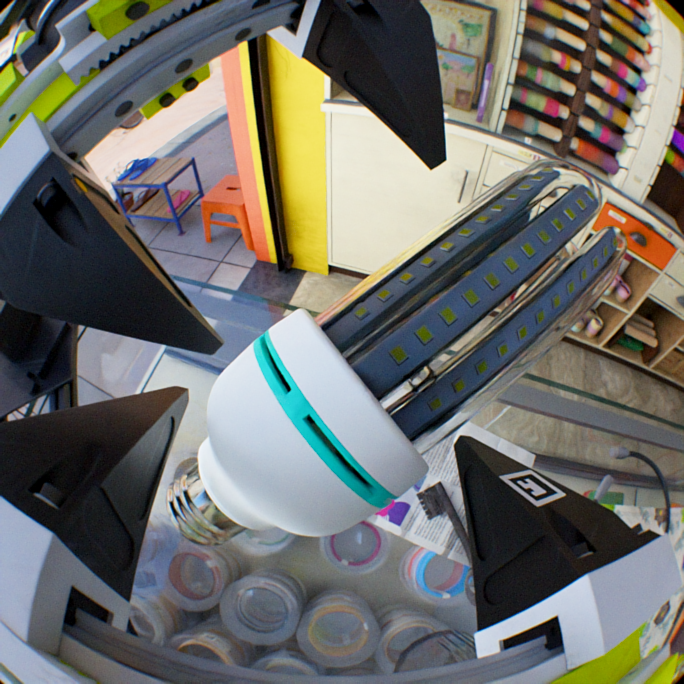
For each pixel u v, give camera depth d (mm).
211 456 82
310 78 855
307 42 74
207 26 54
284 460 67
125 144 2924
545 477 77
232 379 79
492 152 890
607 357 1445
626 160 656
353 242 1450
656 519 224
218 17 52
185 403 89
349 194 1241
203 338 77
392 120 85
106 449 51
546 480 75
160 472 72
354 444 66
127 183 1595
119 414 64
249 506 75
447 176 1034
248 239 1732
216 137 2686
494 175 958
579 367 1425
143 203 1868
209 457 83
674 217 757
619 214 821
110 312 63
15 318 268
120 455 51
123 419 63
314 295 1621
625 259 1133
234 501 78
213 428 75
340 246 1495
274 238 1516
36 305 53
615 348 1369
